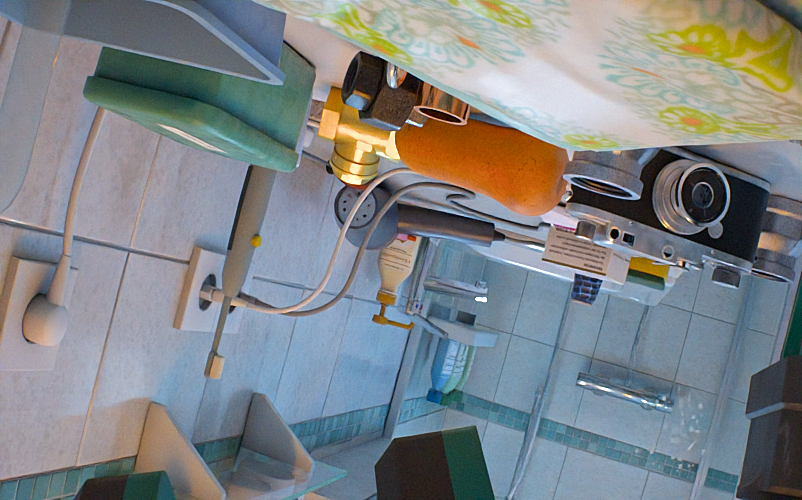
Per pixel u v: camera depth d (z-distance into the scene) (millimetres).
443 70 373
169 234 915
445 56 361
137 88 549
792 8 264
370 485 1527
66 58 683
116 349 867
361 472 1610
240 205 906
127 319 874
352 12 351
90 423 849
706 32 248
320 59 640
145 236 870
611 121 364
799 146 478
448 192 1110
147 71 552
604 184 509
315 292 978
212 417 1129
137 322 894
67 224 707
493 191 650
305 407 1479
